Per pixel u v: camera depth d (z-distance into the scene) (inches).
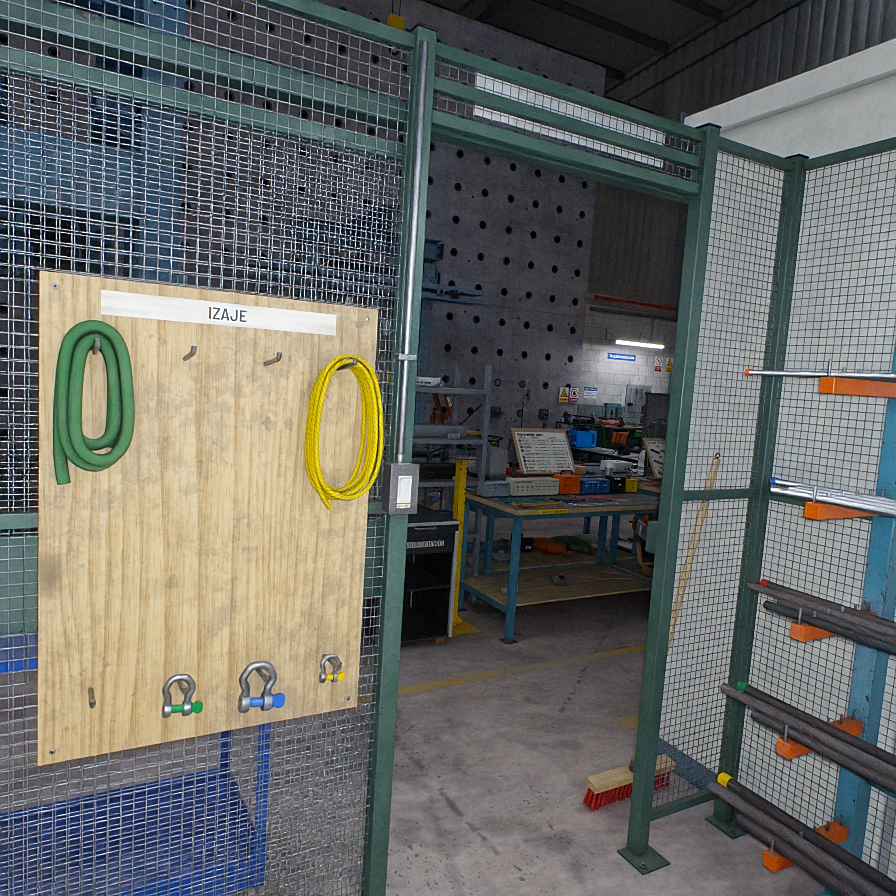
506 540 214.39
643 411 430.89
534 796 101.04
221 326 55.37
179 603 56.38
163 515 54.96
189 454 55.36
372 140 62.91
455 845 89.31
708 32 527.06
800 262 91.73
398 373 64.55
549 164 72.95
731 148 82.58
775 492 74.32
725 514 101.79
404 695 130.27
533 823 94.82
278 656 61.05
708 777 95.73
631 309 507.34
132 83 53.18
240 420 56.99
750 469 98.16
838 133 87.35
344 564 63.05
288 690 61.89
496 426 462.34
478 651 153.73
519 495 173.07
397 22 346.61
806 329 87.69
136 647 55.17
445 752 111.36
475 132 65.92
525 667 146.70
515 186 447.14
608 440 511.82
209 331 54.97
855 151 82.04
